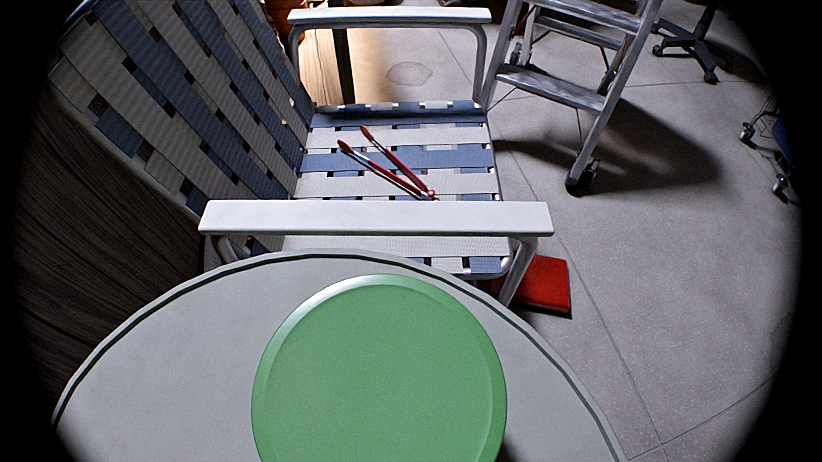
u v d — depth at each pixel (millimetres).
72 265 533
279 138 685
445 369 219
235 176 1281
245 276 380
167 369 324
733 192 1252
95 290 581
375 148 779
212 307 360
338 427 200
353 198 704
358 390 212
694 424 816
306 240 652
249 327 349
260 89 640
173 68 432
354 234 407
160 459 279
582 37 1300
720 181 1282
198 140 472
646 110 1511
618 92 990
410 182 717
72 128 575
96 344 553
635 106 1524
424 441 196
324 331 232
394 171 1292
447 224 406
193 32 474
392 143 782
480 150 757
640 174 1292
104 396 306
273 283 376
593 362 918
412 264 382
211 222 408
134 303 693
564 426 299
